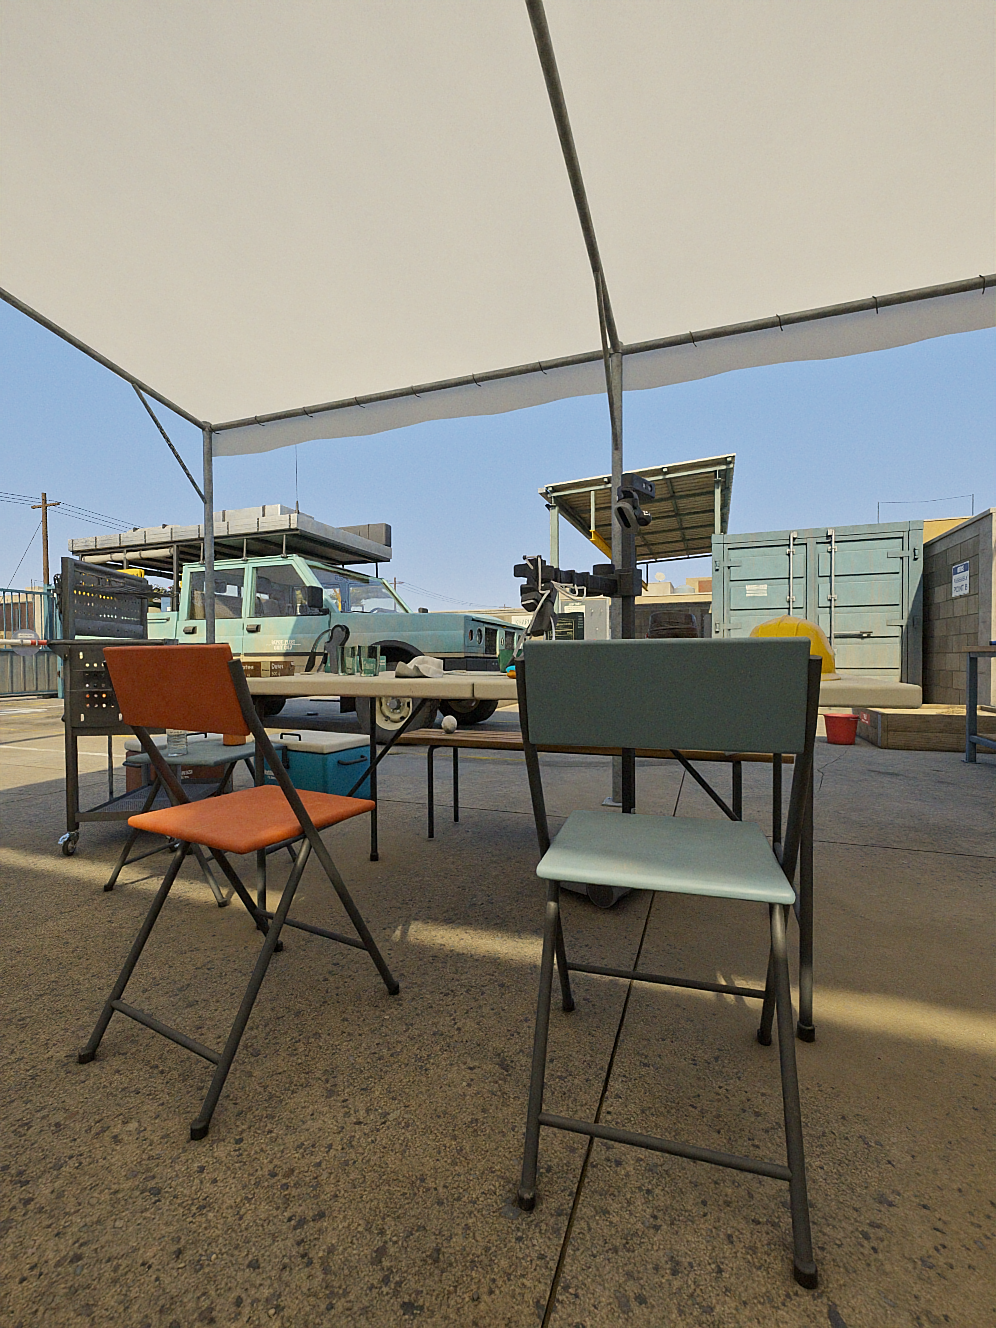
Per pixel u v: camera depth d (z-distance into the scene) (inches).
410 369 130.29
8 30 70.70
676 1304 27.95
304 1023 49.55
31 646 332.52
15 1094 41.69
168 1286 28.90
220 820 46.61
